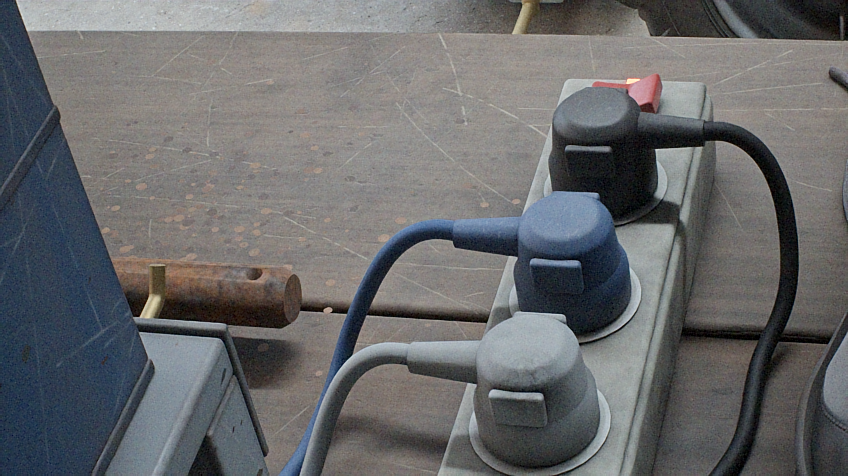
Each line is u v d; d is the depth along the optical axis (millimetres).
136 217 690
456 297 623
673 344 567
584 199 534
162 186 703
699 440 553
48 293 330
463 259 638
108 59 782
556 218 529
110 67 777
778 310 567
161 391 372
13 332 318
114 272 356
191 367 376
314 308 636
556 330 493
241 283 598
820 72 687
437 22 2312
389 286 634
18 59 315
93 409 350
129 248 675
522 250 531
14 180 315
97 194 706
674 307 566
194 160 713
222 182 698
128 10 2473
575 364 488
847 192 624
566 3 2296
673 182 587
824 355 532
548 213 532
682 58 710
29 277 323
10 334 317
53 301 332
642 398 523
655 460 550
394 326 617
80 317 343
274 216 676
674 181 588
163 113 742
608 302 534
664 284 558
